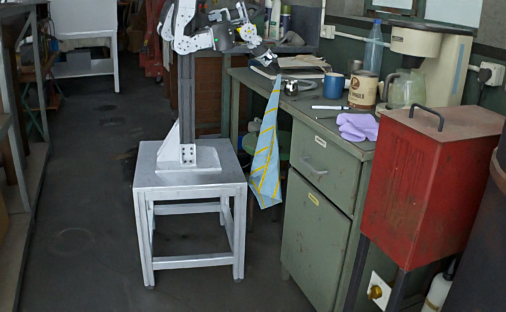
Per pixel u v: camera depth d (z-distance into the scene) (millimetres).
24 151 2323
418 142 668
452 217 720
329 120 1161
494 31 1080
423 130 665
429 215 684
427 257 739
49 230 1793
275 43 2023
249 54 2915
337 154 1071
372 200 813
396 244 749
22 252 1466
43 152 2424
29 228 1649
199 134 3075
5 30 2005
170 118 3491
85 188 2216
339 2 1847
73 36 3818
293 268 1419
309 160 1225
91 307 1360
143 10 7199
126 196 2164
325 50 2025
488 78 1075
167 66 3078
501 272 443
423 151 659
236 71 1786
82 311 1335
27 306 1315
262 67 1823
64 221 1879
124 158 2642
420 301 1035
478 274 494
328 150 1113
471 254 531
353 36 1755
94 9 3784
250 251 1765
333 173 1101
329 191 1131
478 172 699
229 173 1444
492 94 1123
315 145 1180
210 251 1749
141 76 5108
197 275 1590
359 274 895
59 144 2817
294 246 1393
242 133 2495
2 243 1497
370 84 1244
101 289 1458
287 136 1800
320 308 1247
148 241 1394
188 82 1389
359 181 1032
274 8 2247
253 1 2736
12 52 2091
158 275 1571
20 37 2270
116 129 3171
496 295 448
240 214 1437
